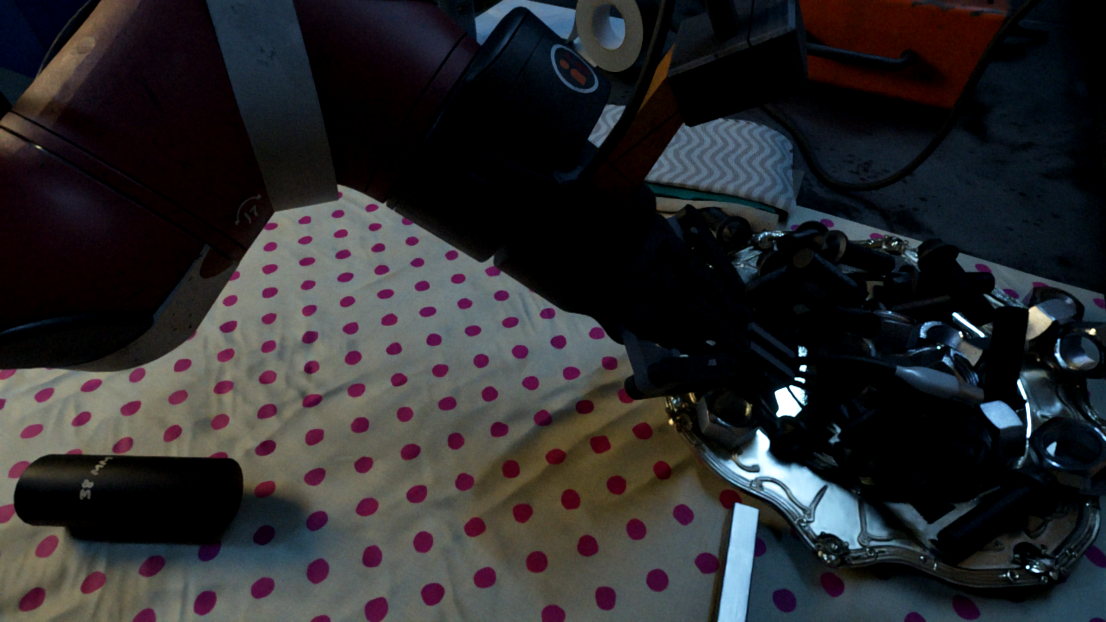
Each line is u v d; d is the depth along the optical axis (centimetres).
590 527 32.4
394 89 22.2
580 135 22.4
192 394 38.5
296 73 21.0
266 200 23.0
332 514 33.0
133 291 19.4
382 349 41.0
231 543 31.9
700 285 30.7
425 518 32.8
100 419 37.3
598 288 26.7
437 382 39.1
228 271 23.3
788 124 60.4
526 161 23.0
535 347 41.1
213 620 29.3
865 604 29.6
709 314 29.3
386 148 23.1
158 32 19.4
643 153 23.5
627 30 64.8
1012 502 29.8
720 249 33.5
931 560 29.5
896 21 57.3
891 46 58.9
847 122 61.6
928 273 41.4
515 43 21.5
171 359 40.5
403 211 25.8
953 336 39.2
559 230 25.3
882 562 29.7
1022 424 31.9
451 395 38.4
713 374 28.2
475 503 33.4
